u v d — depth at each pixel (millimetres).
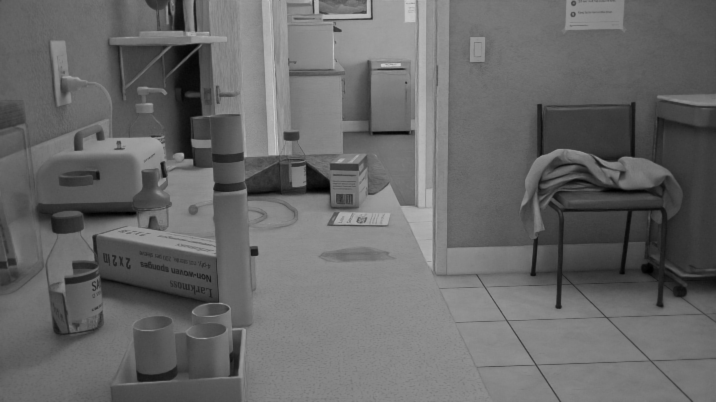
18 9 1236
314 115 6263
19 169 1176
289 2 6972
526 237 3679
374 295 793
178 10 2638
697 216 3232
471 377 599
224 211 684
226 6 2887
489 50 3466
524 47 3470
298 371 615
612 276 3620
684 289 3306
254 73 4888
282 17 5256
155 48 2255
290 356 645
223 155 682
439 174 3577
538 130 3476
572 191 3262
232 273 698
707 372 2583
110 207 1163
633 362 2673
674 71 3525
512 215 3651
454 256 3671
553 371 2614
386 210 1180
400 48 9163
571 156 3220
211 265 761
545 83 3512
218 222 686
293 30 6262
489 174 3600
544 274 3670
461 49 3460
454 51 3460
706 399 2394
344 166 1188
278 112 5085
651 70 3519
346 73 9204
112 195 1160
